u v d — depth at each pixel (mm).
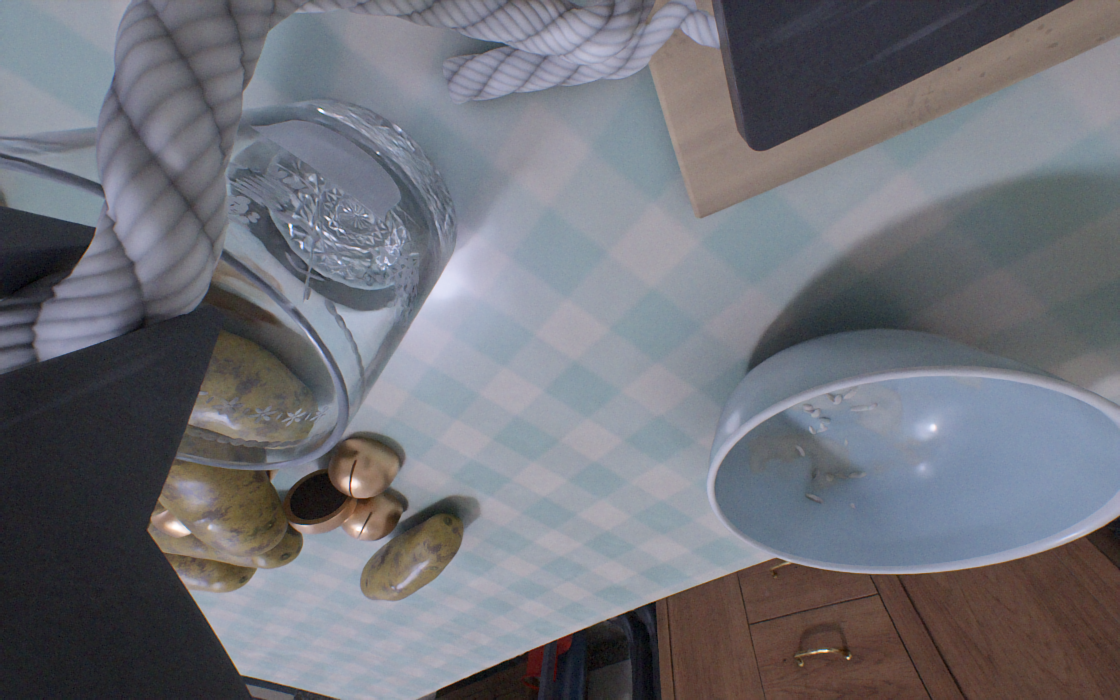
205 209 64
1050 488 163
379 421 263
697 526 291
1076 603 952
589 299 191
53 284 62
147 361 57
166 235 61
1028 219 153
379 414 259
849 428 207
